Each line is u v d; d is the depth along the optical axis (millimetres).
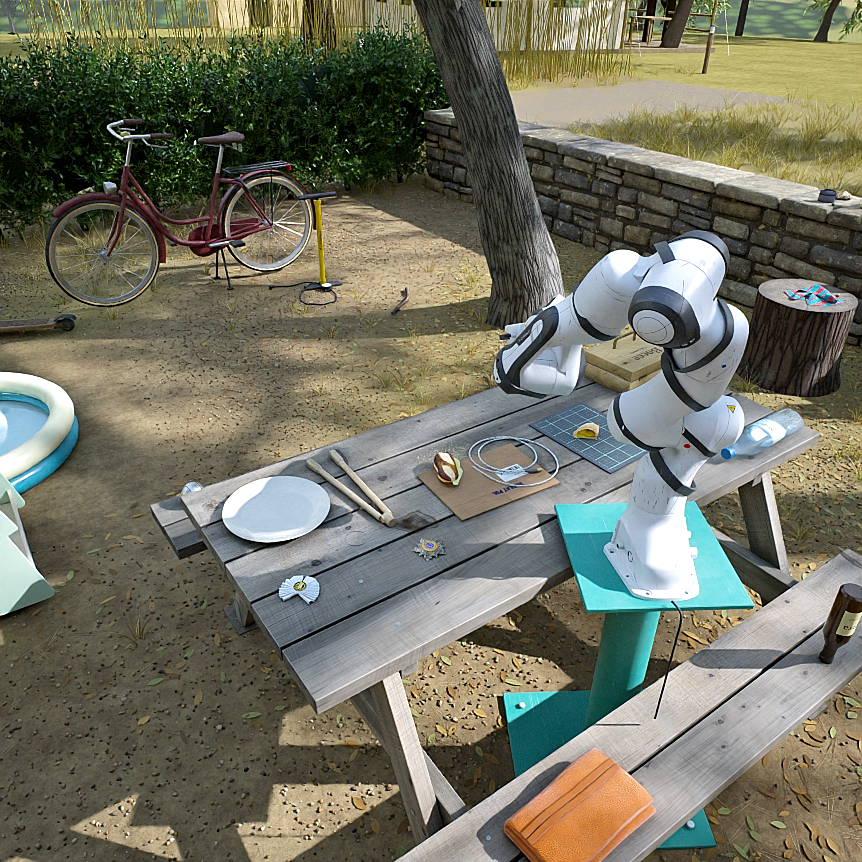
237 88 6007
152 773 1957
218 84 6146
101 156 5616
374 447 1984
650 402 1343
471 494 1801
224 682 2218
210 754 2007
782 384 3801
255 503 1762
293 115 6538
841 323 3630
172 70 5972
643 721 1610
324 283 5000
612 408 1407
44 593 2450
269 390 3767
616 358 2263
